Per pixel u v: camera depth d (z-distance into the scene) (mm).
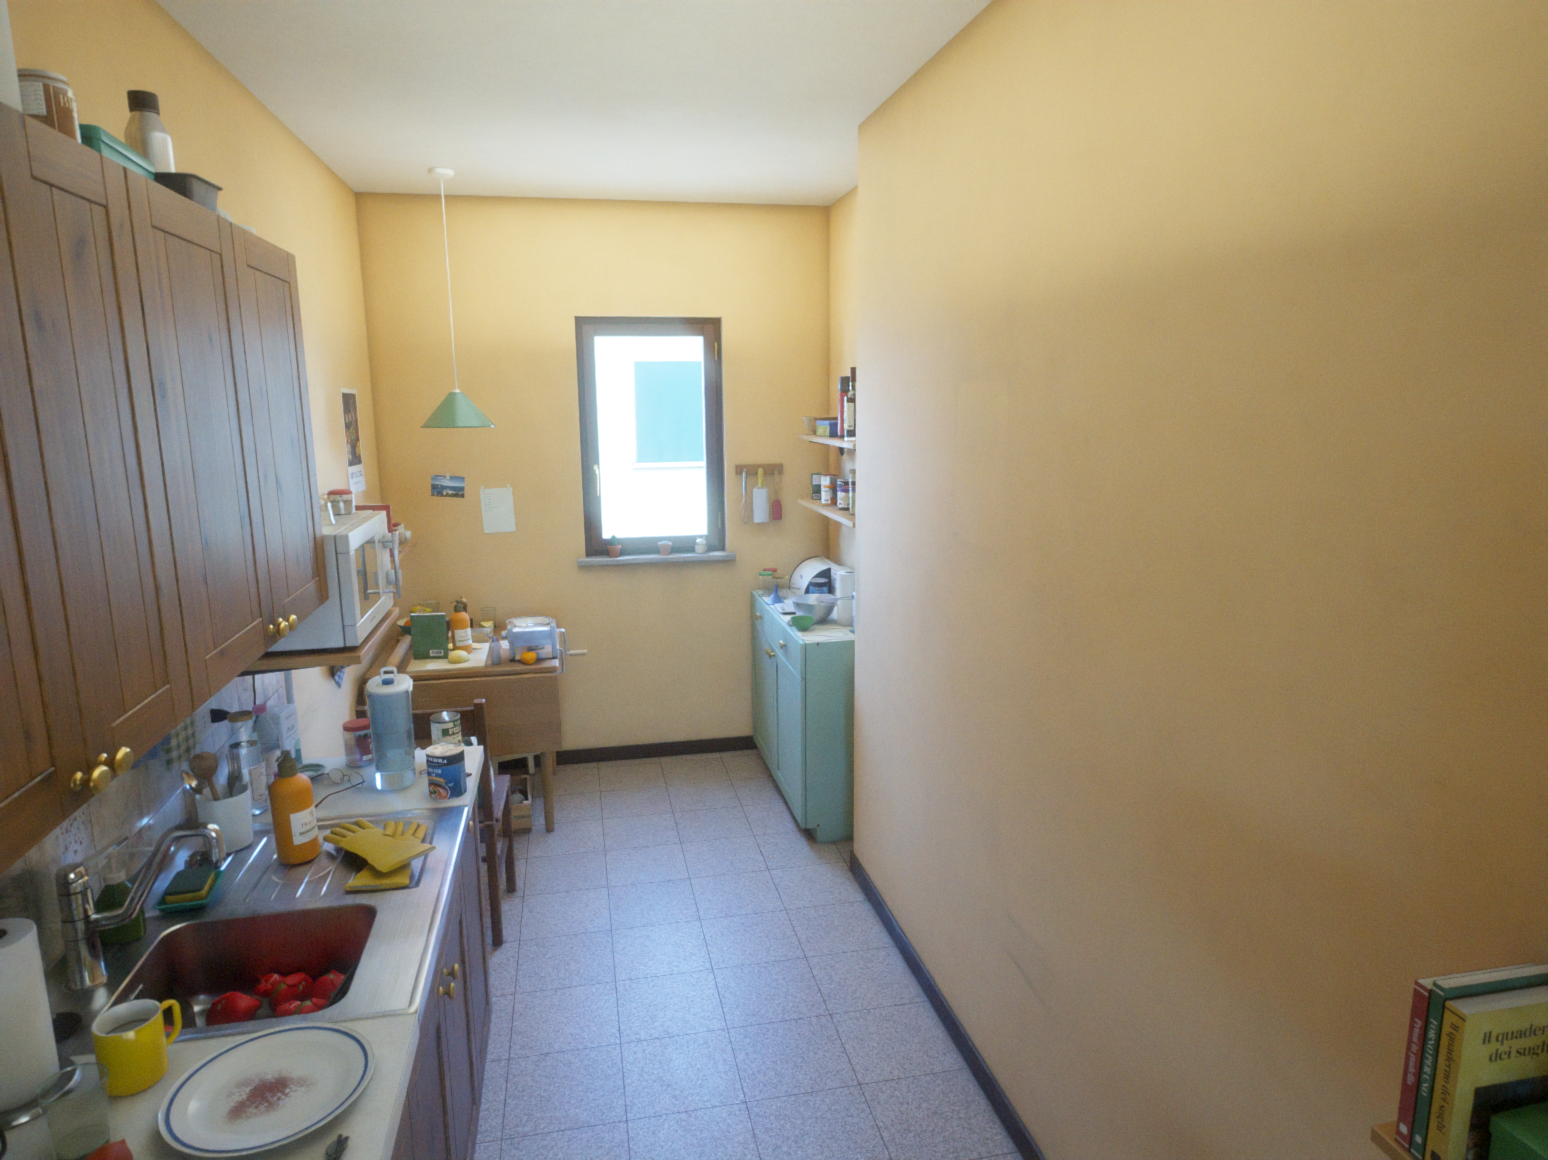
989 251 2345
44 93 1218
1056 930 2173
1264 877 1493
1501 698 1094
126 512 1188
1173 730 1706
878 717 3409
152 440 1267
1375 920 1285
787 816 4317
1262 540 1462
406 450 4533
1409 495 1201
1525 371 1048
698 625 4968
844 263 4506
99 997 1555
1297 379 1376
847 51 2594
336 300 3845
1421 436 1180
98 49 1928
